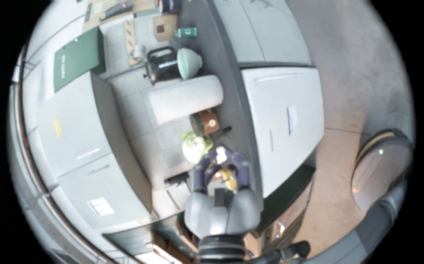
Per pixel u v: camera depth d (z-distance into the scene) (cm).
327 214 76.5
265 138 41.8
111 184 45.0
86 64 42.9
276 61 42.9
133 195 50.2
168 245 83.5
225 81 35.7
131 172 58.3
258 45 38.1
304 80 51.5
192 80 36.9
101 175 42.6
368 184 26.7
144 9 58.6
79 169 36.6
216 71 37.8
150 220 83.4
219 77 37.7
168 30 50.8
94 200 40.2
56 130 28.5
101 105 44.6
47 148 25.0
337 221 61.3
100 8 39.3
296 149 53.3
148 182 81.1
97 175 41.6
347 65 39.8
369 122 35.3
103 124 43.2
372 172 25.1
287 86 44.7
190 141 58.5
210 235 11.1
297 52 50.2
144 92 73.9
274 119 42.8
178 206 94.2
